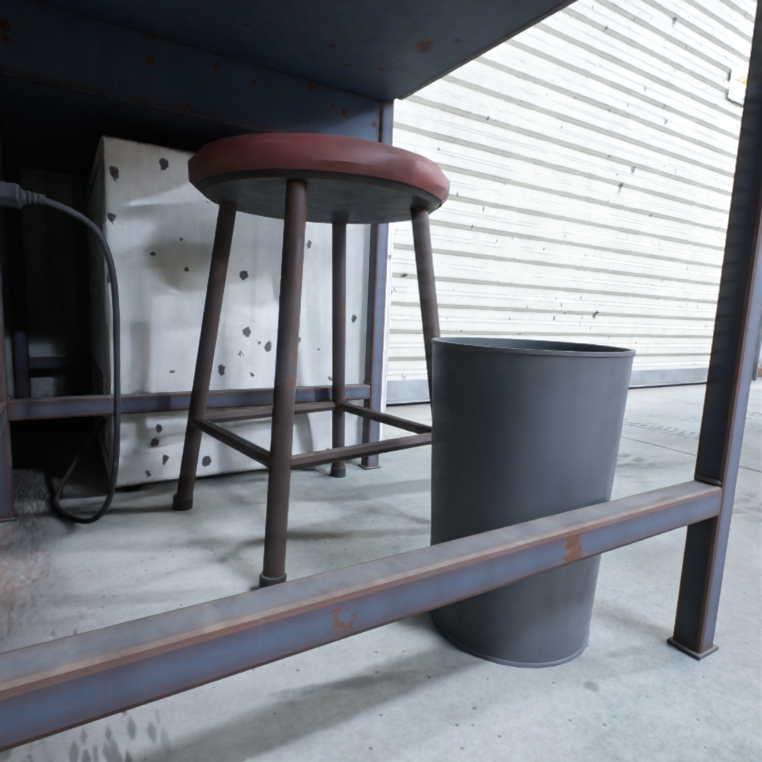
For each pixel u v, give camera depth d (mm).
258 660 224
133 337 732
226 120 724
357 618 248
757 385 2482
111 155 687
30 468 854
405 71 728
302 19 607
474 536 311
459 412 418
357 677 404
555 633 422
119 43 646
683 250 2274
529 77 1671
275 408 516
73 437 1052
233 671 218
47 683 182
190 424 692
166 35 657
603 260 1988
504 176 1669
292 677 401
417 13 584
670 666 433
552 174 1797
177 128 767
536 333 1860
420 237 630
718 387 424
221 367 802
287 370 515
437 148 1541
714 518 430
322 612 238
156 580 531
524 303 1803
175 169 730
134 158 702
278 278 829
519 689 399
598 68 1820
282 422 514
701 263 2350
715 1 2138
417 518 719
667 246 2207
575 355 376
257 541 628
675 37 2017
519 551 303
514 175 1691
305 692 386
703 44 2137
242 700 376
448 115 1543
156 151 714
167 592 510
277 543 513
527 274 1796
